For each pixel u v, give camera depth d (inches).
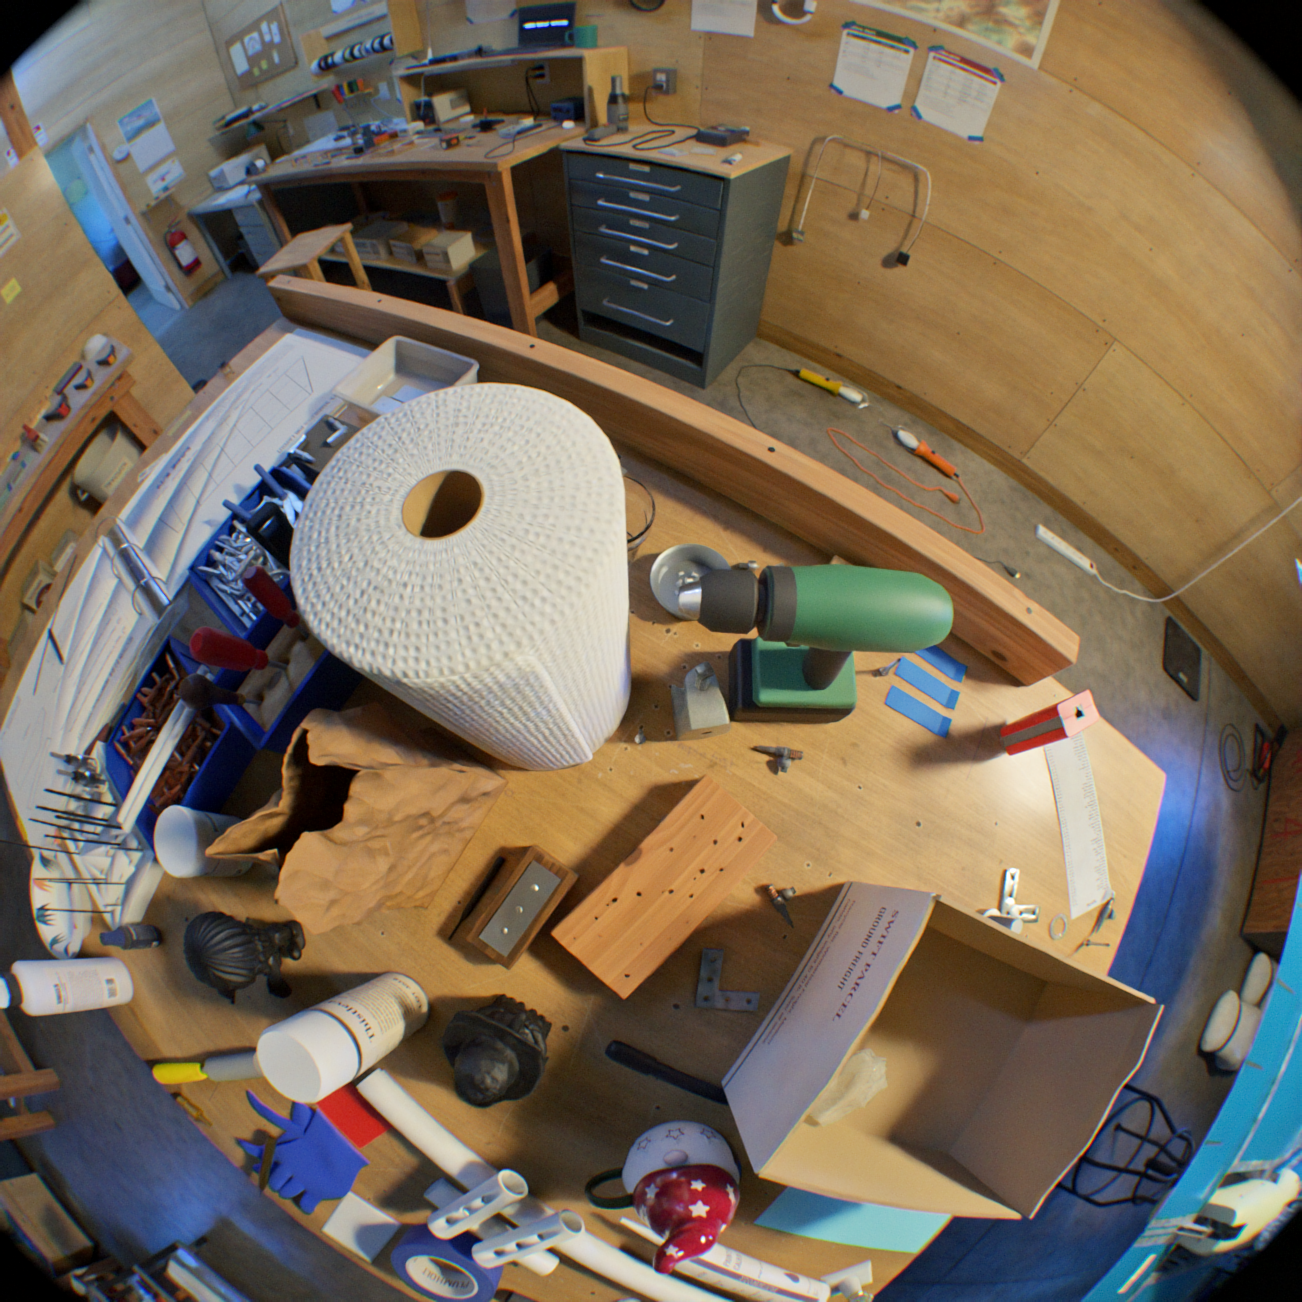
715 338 65.25
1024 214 35.78
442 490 10.35
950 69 24.44
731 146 44.36
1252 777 51.29
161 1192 25.98
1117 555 64.53
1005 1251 27.05
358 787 11.06
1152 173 18.89
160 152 50.22
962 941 16.86
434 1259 11.31
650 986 16.92
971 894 17.75
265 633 18.83
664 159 41.81
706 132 42.76
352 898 12.19
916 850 18.50
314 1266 27.10
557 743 14.93
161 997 14.98
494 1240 10.94
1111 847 17.95
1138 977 42.77
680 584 21.96
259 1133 13.06
